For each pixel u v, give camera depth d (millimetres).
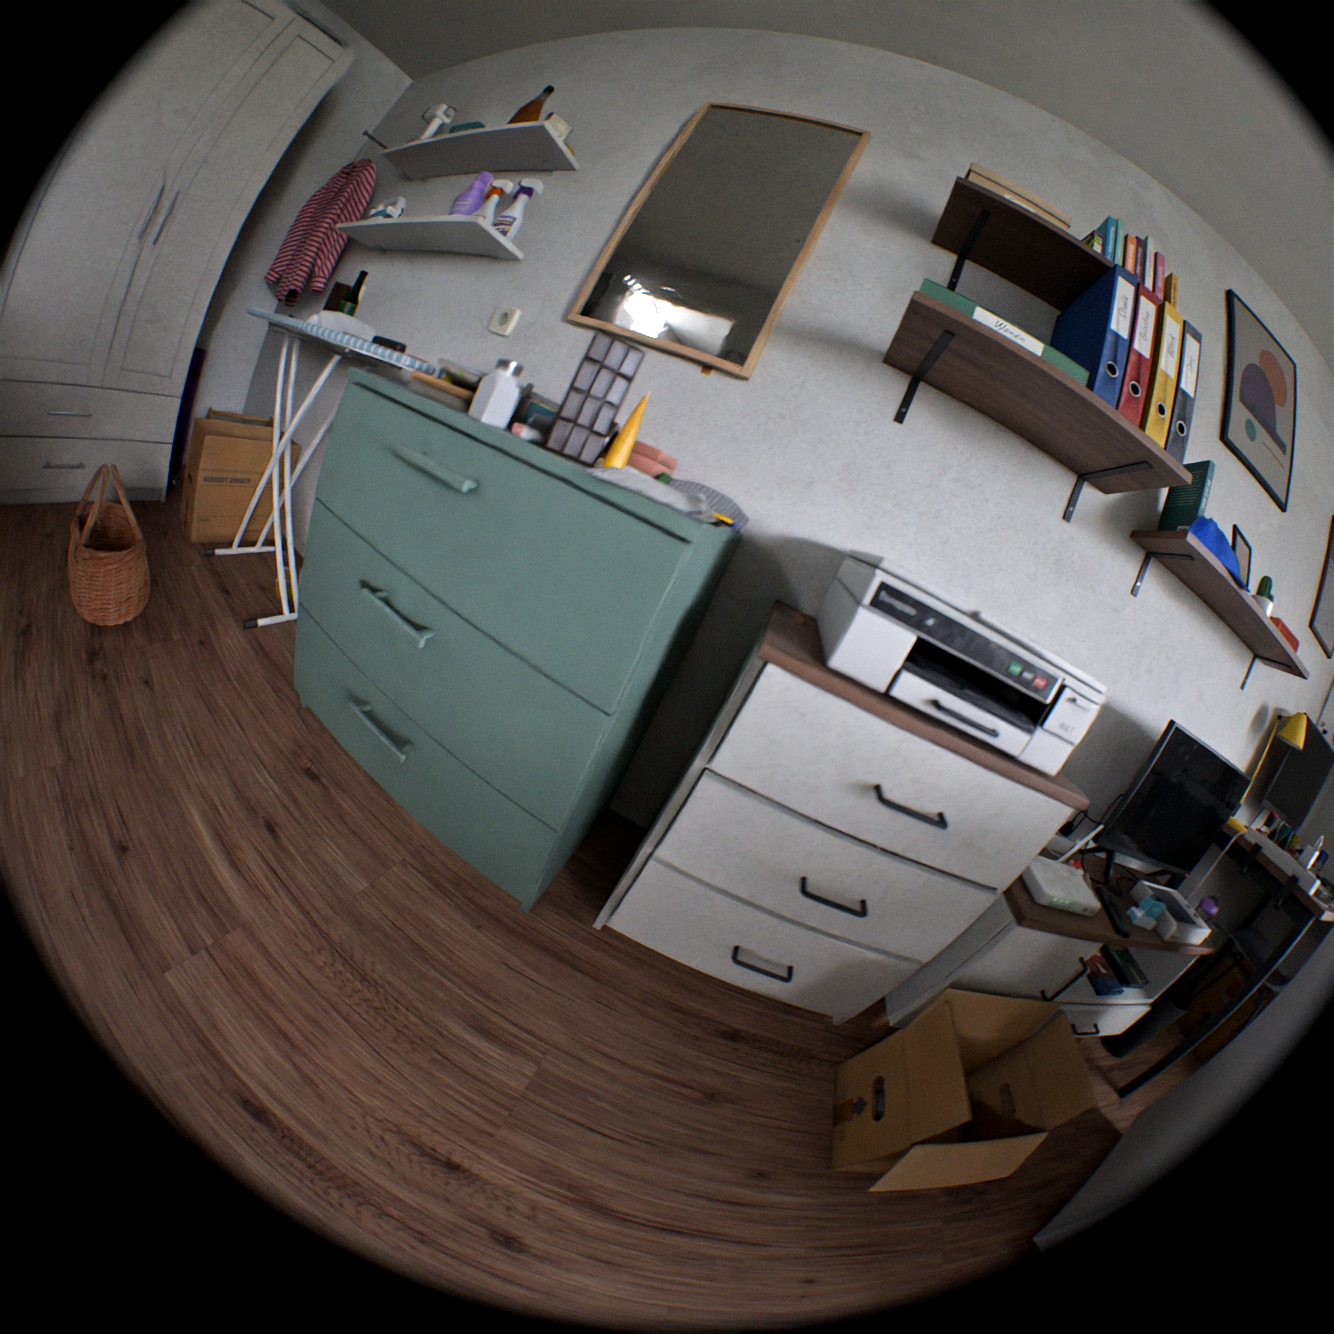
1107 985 423
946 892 483
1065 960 410
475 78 962
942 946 488
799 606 873
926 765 482
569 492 497
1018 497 744
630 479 482
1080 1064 221
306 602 666
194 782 397
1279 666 464
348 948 374
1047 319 679
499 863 594
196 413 1161
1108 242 475
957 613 473
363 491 592
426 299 1047
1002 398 642
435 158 888
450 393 592
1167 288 465
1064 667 441
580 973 549
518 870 584
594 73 851
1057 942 416
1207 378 554
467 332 1013
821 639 636
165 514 860
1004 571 765
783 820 533
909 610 487
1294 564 484
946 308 515
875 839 504
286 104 486
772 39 708
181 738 436
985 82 574
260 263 1100
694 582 606
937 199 702
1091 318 506
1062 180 591
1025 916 434
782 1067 451
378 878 524
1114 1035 382
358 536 602
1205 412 571
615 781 878
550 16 722
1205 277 493
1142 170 484
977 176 516
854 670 508
